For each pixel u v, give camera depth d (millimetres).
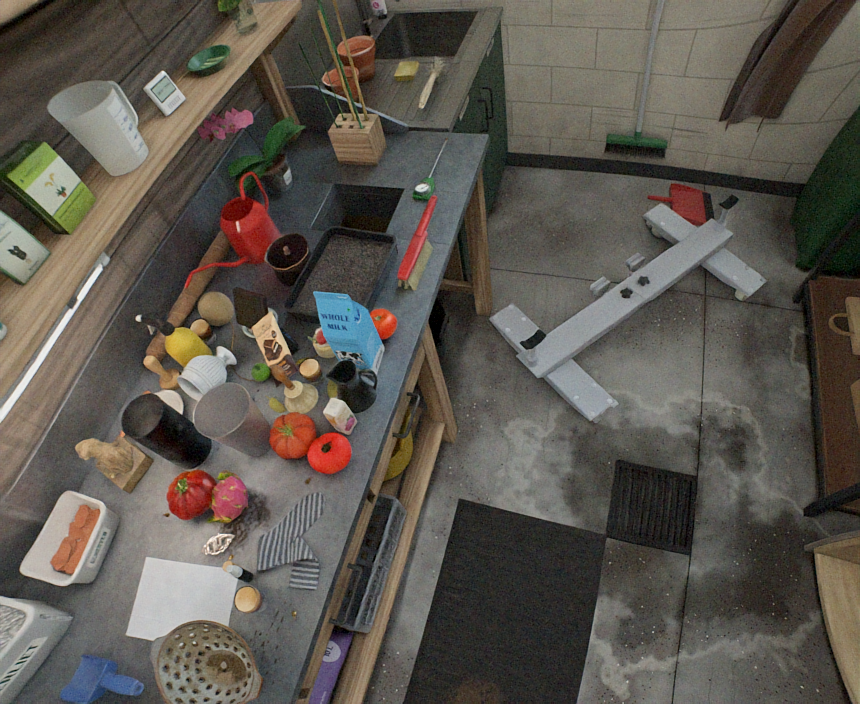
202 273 1415
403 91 1792
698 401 1975
